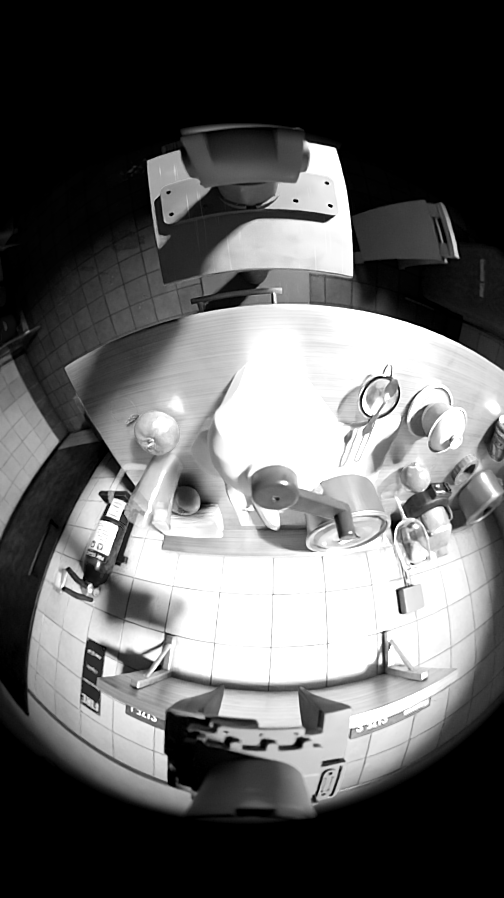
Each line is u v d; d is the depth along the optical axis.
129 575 0.566
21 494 0.935
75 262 0.417
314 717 0.062
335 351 0.218
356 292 0.622
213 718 0.059
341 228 0.084
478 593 0.269
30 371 0.891
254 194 0.053
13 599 0.429
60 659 0.305
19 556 0.611
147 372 0.260
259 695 0.278
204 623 0.457
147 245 0.475
